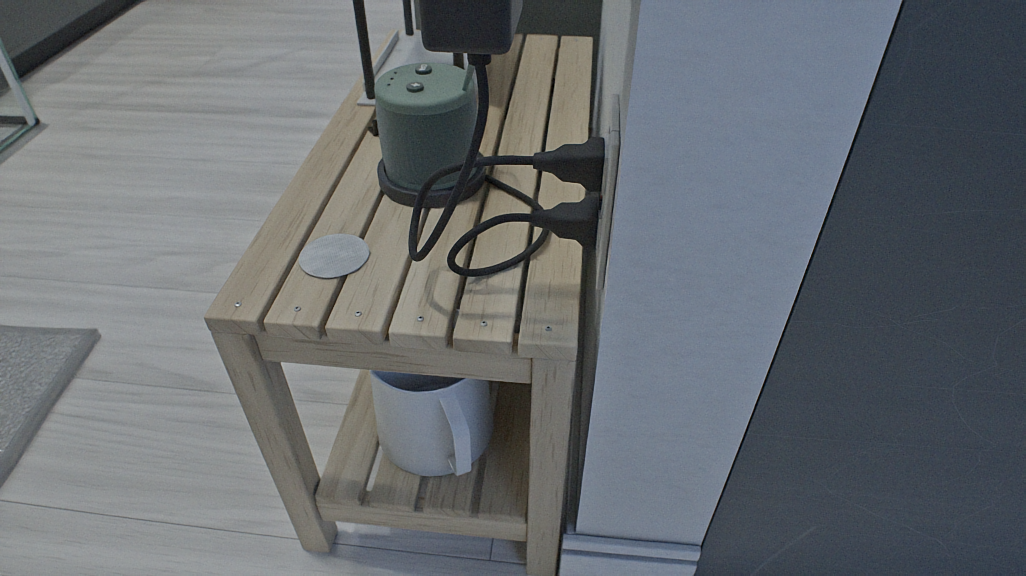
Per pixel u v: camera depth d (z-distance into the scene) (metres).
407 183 0.599
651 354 0.475
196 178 1.307
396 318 0.499
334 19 1.952
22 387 0.888
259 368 0.533
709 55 0.331
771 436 0.521
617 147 0.398
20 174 1.322
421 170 0.584
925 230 0.384
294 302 0.511
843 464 0.535
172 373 0.930
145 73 1.679
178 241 1.156
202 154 1.376
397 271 0.539
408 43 0.881
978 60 0.317
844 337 0.445
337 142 0.693
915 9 0.306
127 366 0.939
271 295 0.520
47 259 1.118
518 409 0.749
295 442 0.616
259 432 0.592
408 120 0.555
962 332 0.431
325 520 0.712
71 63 1.734
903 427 0.498
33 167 1.342
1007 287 0.404
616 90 0.488
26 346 0.946
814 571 0.652
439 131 0.562
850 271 0.409
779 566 0.652
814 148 0.358
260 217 1.209
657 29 0.326
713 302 0.437
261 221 1.200
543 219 0.474
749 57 0.330
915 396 0.475
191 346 0.969
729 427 0.519
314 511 0.678
